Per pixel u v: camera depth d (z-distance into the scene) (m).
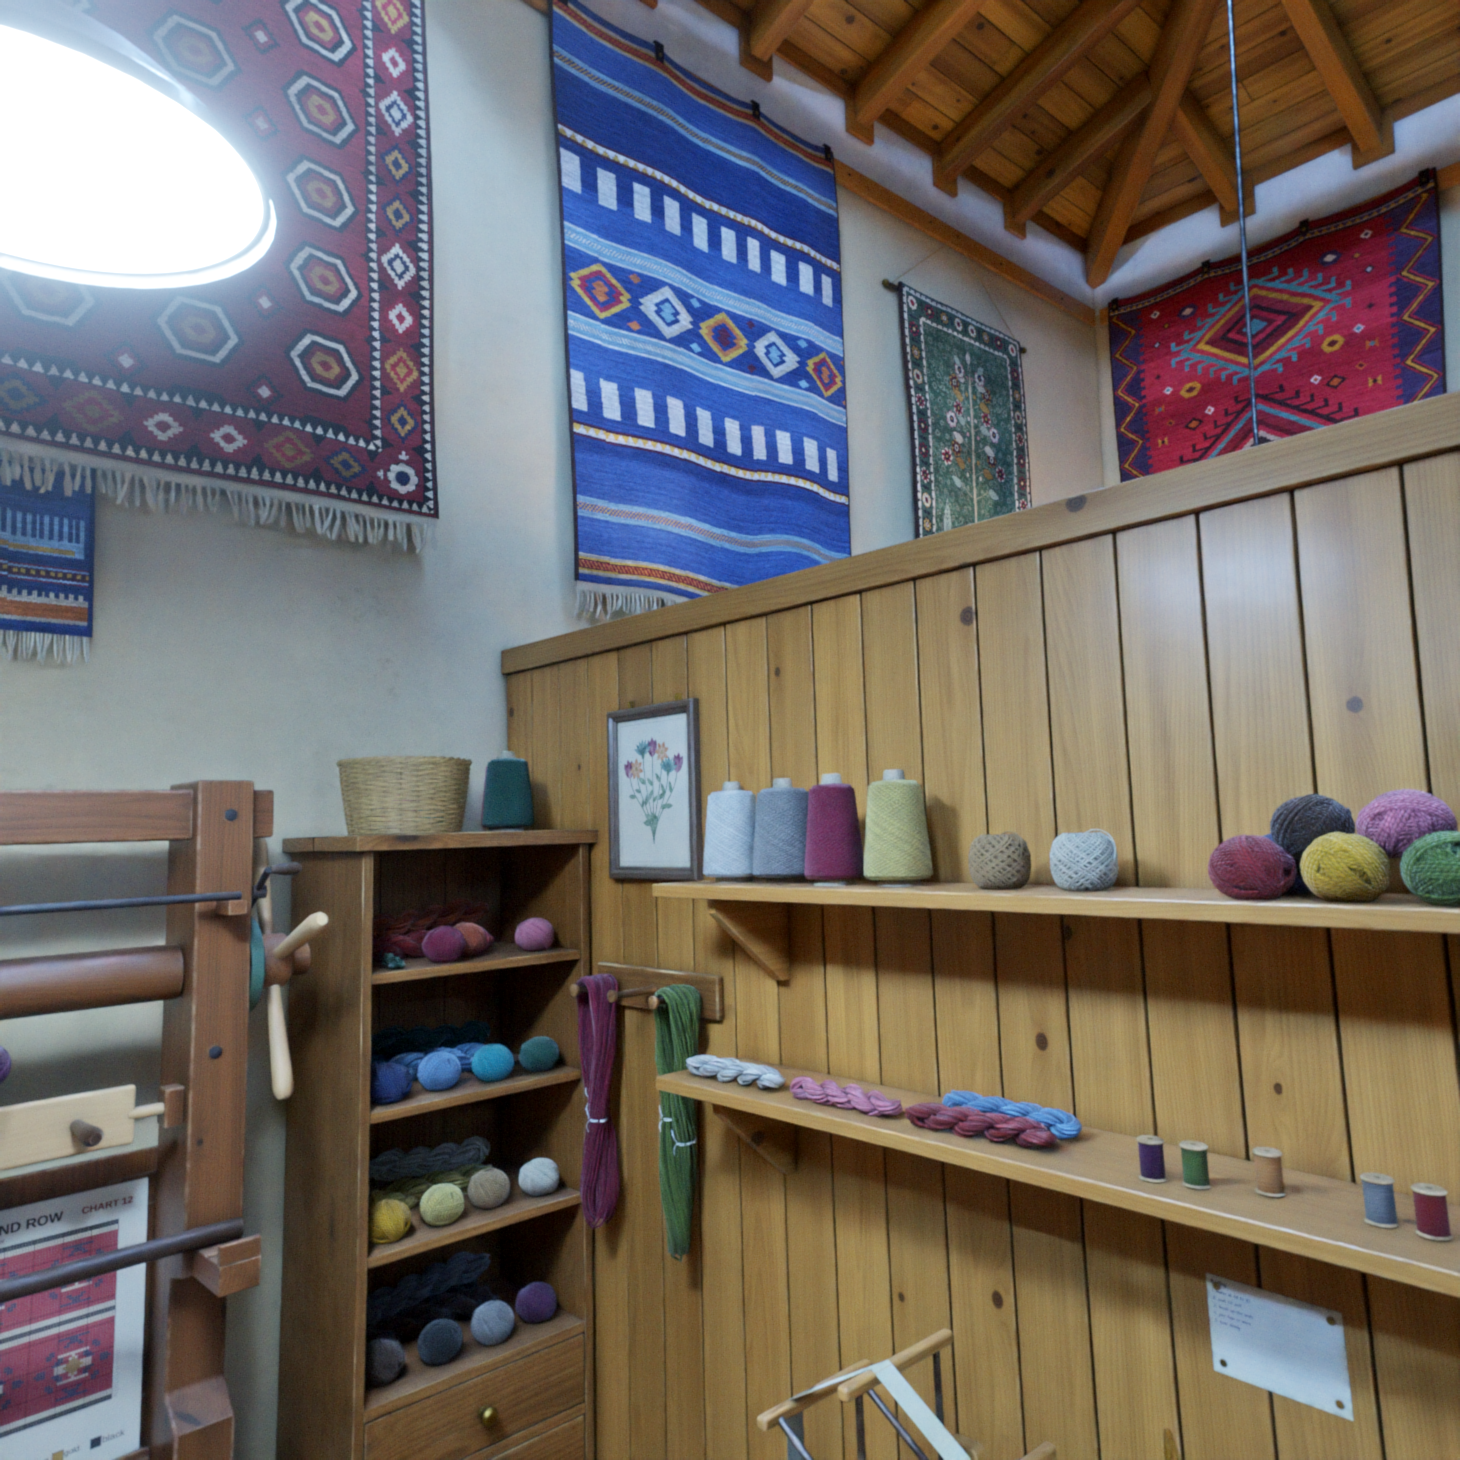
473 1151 2.334
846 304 3.681
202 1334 1.828
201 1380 1.821
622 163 2.980
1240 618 1.361
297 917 2.215
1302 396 4.157
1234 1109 1.341
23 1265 1.754
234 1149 1.828
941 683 1.690
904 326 3.819
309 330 2.344
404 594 2.491
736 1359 1.953
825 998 1.840
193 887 1.832
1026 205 4.370
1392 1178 1.217
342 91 2.452
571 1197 2.241
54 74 0.843
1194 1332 1.367
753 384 3.250
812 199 3.532
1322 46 3.739
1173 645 1.422
